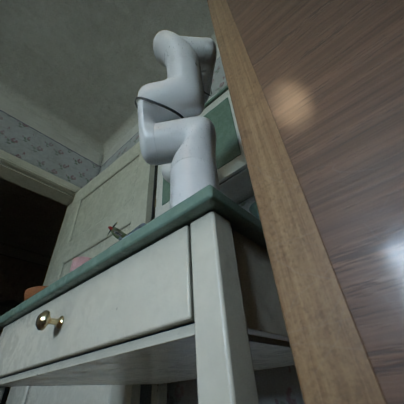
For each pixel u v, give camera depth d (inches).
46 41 75.50
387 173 7.72
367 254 7.16
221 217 12.82
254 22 17.85
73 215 79.94
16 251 164.61
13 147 79.23
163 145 21.70
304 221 9.00
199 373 9.15
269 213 10.15
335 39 11.72
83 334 15.27
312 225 8.74
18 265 161.93
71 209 83.64
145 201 55.52
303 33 13.53
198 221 12.80
